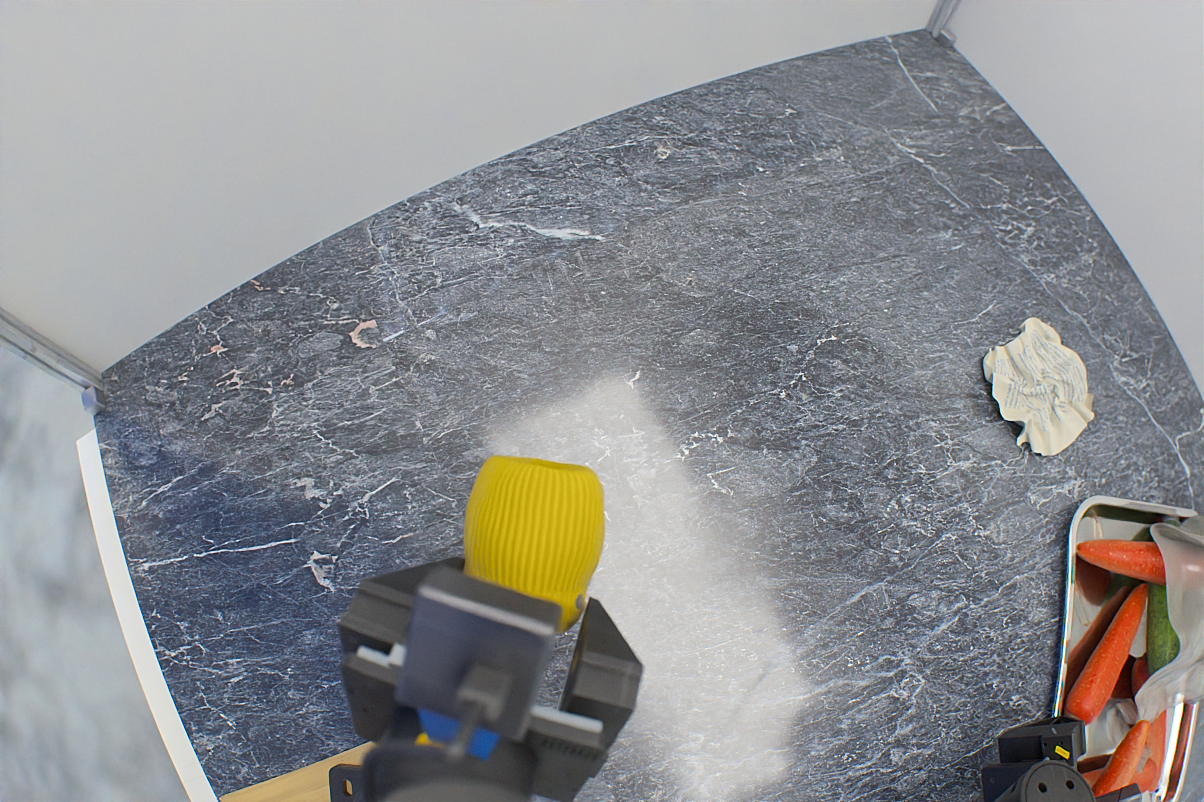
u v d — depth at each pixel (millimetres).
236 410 498
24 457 1315
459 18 400
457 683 182
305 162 452
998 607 434
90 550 1242
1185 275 455
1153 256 493
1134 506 435
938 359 500
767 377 497
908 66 614
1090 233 545
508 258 533
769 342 506
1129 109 433
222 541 464
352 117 437
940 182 559
